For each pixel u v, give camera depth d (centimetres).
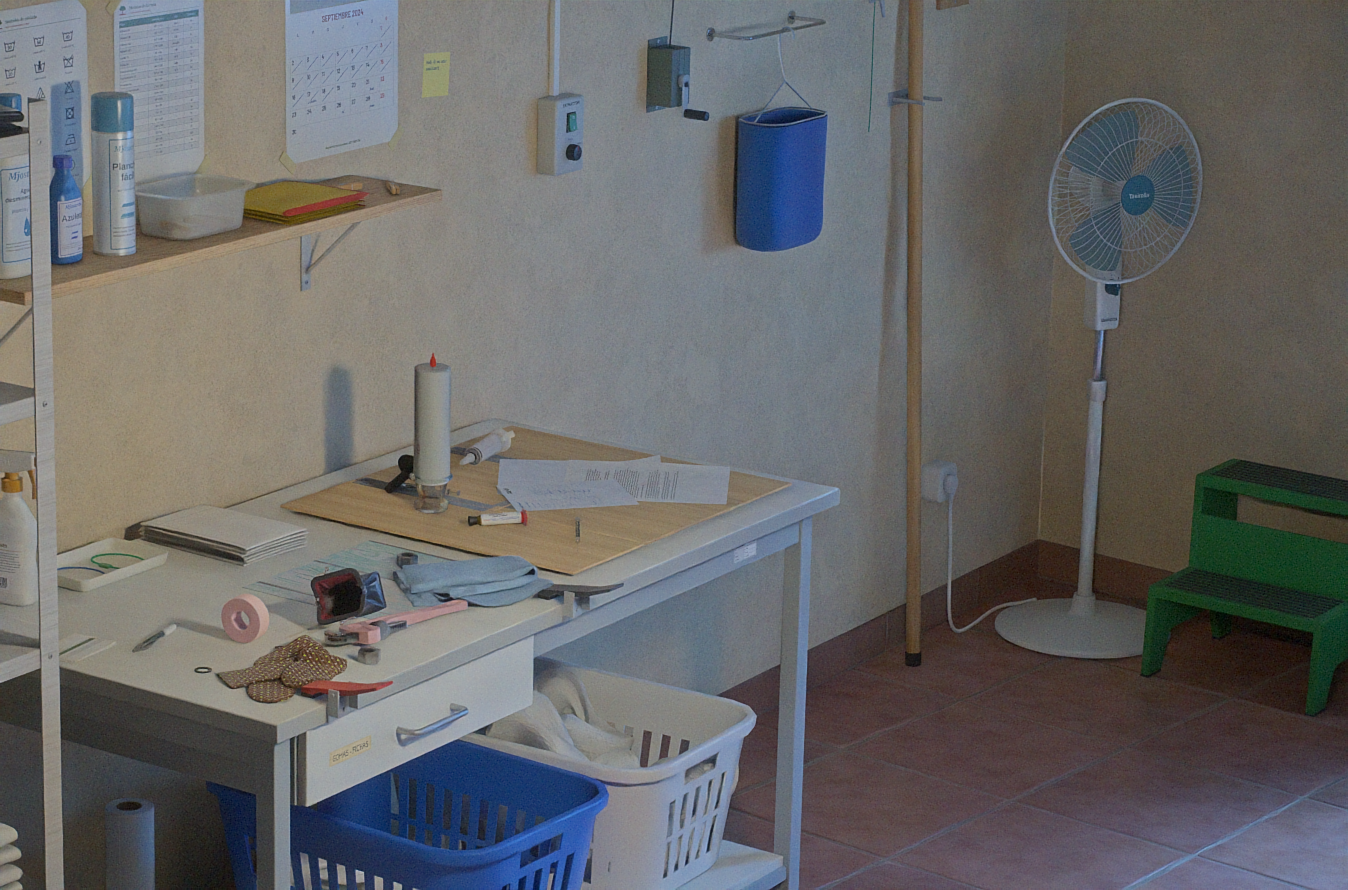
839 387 762.7
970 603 829.4
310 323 607.0
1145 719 760.3
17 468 533.4
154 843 595.4
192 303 580.3
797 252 738.6
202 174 576.7
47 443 488.6
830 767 727.2
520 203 652.7
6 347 545.5
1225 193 804.2
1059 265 836.6
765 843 686.2
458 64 629.8
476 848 612.7
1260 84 793.1
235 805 578.4
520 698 544.3
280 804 500.3
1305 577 780.9
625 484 605.8
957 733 748.7
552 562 562.5
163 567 559.0
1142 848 688.9
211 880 609.9
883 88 757.0
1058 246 778.2
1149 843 691.5
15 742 562.3
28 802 567.3
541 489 601.5
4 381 546.4
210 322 584.9
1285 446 806.7
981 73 792.3
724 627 739.3
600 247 677.1
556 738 601.5
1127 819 703.5
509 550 568.1
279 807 500.3
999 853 684.5
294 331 603.7
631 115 678.4
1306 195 791.0
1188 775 728.2
